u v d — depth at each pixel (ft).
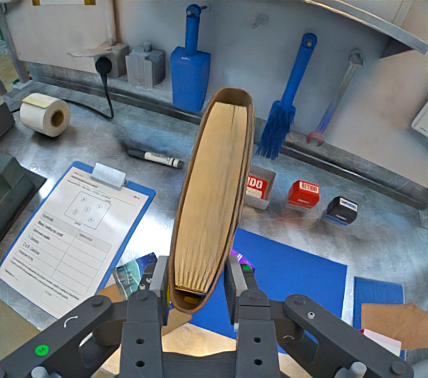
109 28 1.513
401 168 1.655
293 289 1.429
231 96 0.592
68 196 1.585
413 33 0.962
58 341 0.210
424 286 1.497
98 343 0.280
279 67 1.464
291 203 1.718
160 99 2.223
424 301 1.422
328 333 0.242
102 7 1.450
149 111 2.226
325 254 1.594
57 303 1.172
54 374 0.186
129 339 0.214
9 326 3.024
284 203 1.803
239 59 1.515
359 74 1.291
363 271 1.542
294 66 1.276
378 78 1.255
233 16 1.296
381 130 1.506
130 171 1.798
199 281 0.405
